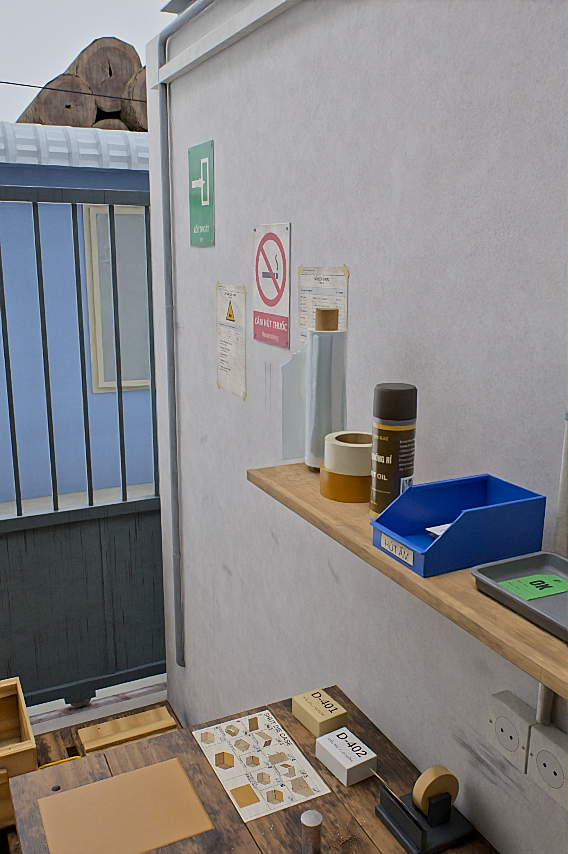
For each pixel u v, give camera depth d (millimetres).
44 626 2835
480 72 1072
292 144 1604
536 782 1061
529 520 998
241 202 1876
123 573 2933
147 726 2617
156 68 2370
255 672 2110
